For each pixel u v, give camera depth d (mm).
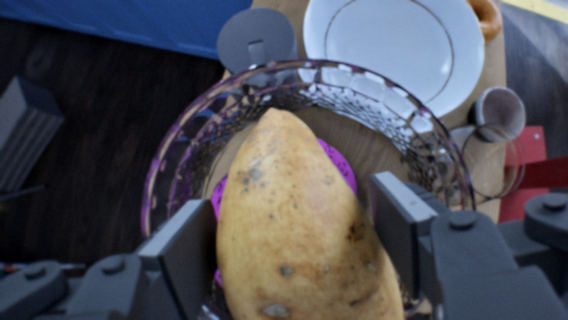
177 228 60
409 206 58
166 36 1056
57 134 1157
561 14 1303
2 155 889
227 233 66
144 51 1304
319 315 54
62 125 1175
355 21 430
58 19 1174
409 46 413
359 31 425
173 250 52
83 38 1364
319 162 79
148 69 1266
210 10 799
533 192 977
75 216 1008
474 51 350
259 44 297
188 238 61
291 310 55
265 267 57
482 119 314
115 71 1272
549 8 1318
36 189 966
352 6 428
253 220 64
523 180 856
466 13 366
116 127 1165
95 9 967
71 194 1046
